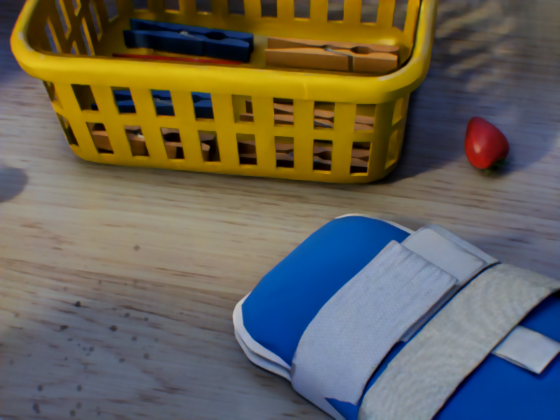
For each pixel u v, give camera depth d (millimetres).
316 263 700
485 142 759
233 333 713
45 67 719
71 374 701
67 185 786
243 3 880
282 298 689
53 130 815
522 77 825
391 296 671
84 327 720
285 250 747
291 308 684
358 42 844
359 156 768
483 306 662
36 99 833
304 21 844
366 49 827
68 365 705
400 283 676
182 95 729
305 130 736
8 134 815
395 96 701
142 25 852
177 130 788
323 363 661
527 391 630
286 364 680
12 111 827
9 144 809
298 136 741
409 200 766
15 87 841
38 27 750
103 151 799
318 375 663
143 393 692
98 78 717
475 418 625
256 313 691
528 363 632
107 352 709
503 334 646
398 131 748
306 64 830
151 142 763
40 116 823
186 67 709
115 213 770
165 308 726
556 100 811
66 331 719
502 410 625
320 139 740
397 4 872
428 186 772
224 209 768
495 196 765
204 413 682
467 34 851
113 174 789
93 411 686
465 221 754
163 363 703
